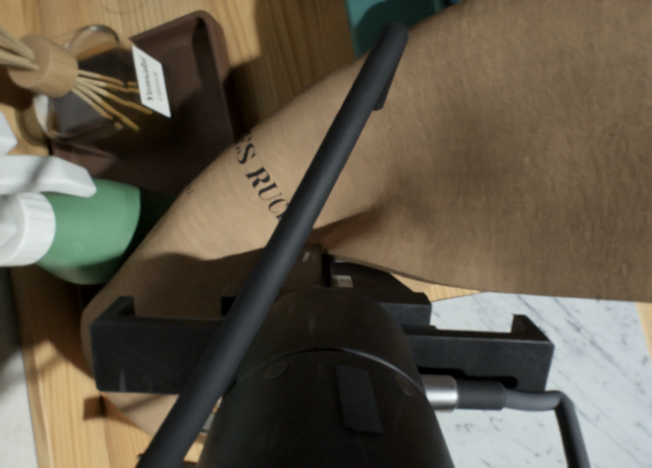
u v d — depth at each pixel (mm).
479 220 189
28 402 303
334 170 59
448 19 175
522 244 179
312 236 243
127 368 146
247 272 236
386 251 202
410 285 249
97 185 237
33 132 340
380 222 216
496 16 166
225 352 51
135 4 351
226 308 152
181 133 330
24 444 294
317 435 76
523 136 172
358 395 87
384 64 64
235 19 330
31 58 246
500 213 184
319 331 112
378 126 199
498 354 147
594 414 262
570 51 157
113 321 142
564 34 157
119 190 244
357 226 223
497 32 166
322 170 58
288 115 204
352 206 232
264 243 234
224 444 84
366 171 217
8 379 294
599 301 263
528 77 165
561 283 171
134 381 147
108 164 345
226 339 52
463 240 192
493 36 167
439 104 184
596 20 153
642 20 147
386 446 77
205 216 217
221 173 214
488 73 170
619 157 157
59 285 332
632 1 149
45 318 314
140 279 220
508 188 181
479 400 133
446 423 282
